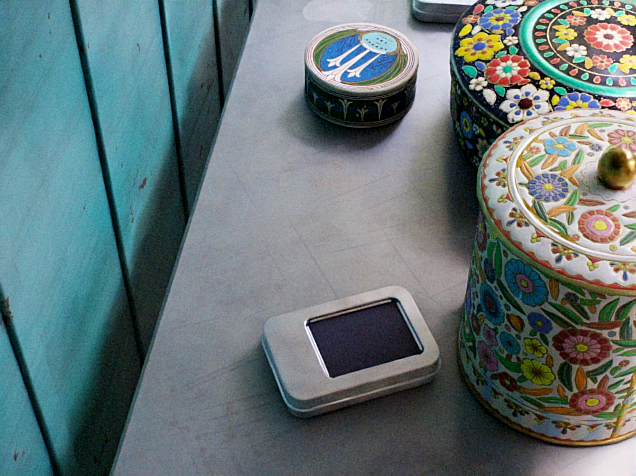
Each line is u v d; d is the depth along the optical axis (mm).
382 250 649
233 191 685
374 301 596
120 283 670
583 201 483
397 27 812
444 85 762
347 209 674
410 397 573
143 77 675
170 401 571
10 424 502
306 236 657
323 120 735
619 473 540
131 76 648
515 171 501
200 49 834
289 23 816
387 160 706
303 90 758
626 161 478
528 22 683
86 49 546
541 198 486
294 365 564
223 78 920
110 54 600
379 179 693
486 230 502
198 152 867
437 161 706
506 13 698
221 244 652
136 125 670
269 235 658
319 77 714
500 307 511
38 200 509
